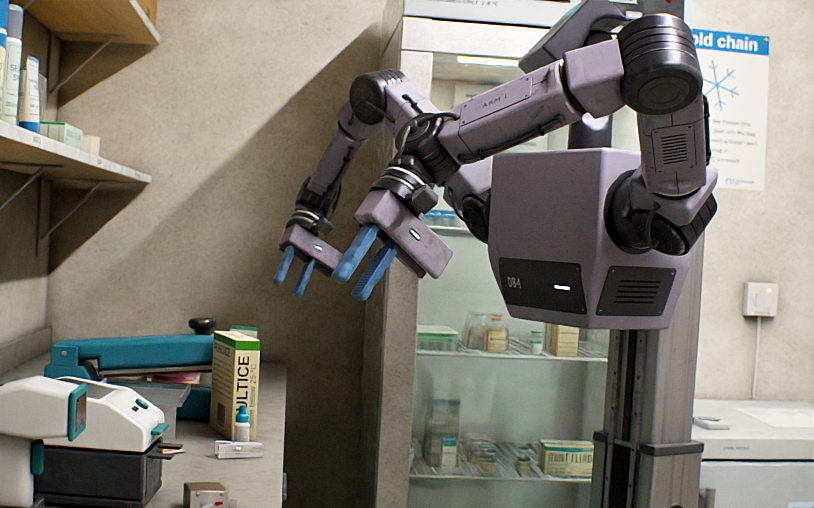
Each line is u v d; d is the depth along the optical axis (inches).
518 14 88.87
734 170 116.77
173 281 111.60
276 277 87.97
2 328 92.99
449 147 55.93
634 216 62.59
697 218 61.44
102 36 105.24
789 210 117.49
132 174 97.01
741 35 116.65
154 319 111.47
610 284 65.77
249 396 69.83
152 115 111.16
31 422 41.11
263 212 112.33
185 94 111.44
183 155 111.51
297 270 112.73
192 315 111.82
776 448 92.53
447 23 88.44
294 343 112.81
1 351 90.19
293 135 112.50
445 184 79.29
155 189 111.30
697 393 116.81
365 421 103.48
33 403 41.11
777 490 92.64
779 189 117.35
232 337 70.90
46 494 50.16
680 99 51.88
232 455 64.20
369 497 94.25
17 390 41.07
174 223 111.53
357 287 55.04
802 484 92.86
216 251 111.96
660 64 50.07
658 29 51.06
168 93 111.28
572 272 66.52
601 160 64.65
